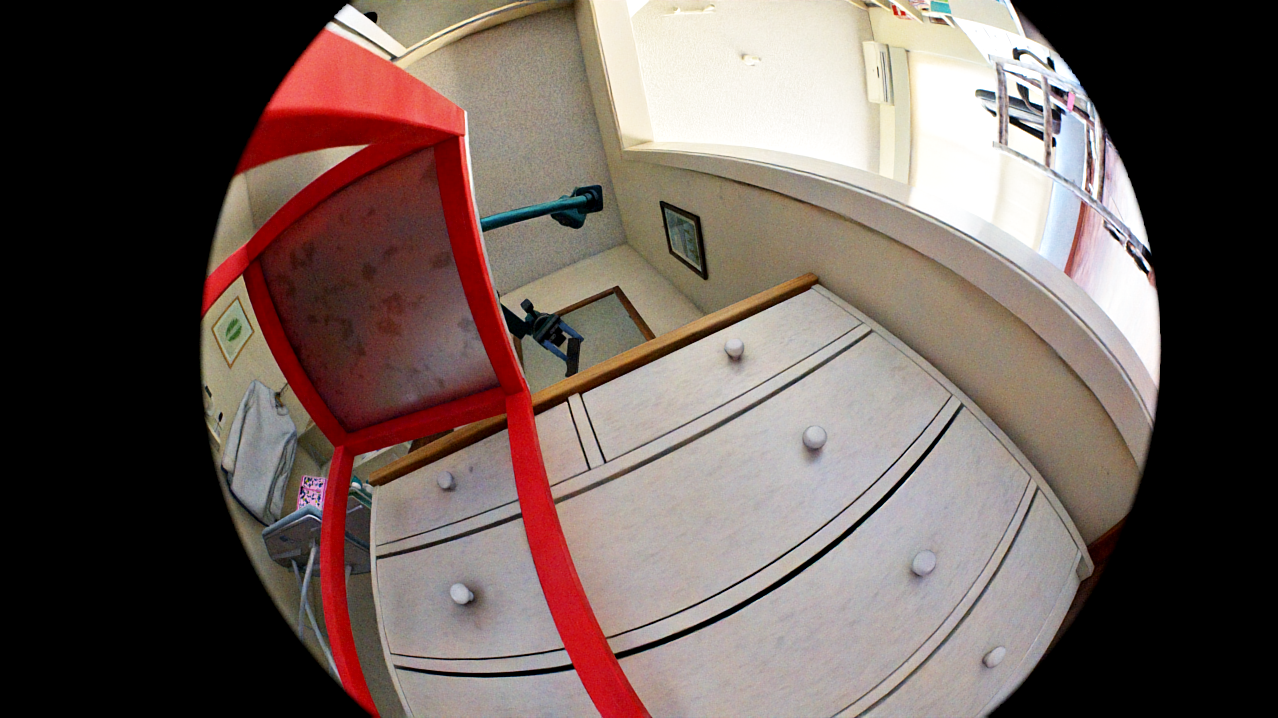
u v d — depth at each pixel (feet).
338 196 0.506
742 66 6.777
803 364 1.476
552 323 2.339
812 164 1.751
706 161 2.429
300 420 2.571
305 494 1.148
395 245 0.772
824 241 1.769
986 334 0.937
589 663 0.494
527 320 2.554
